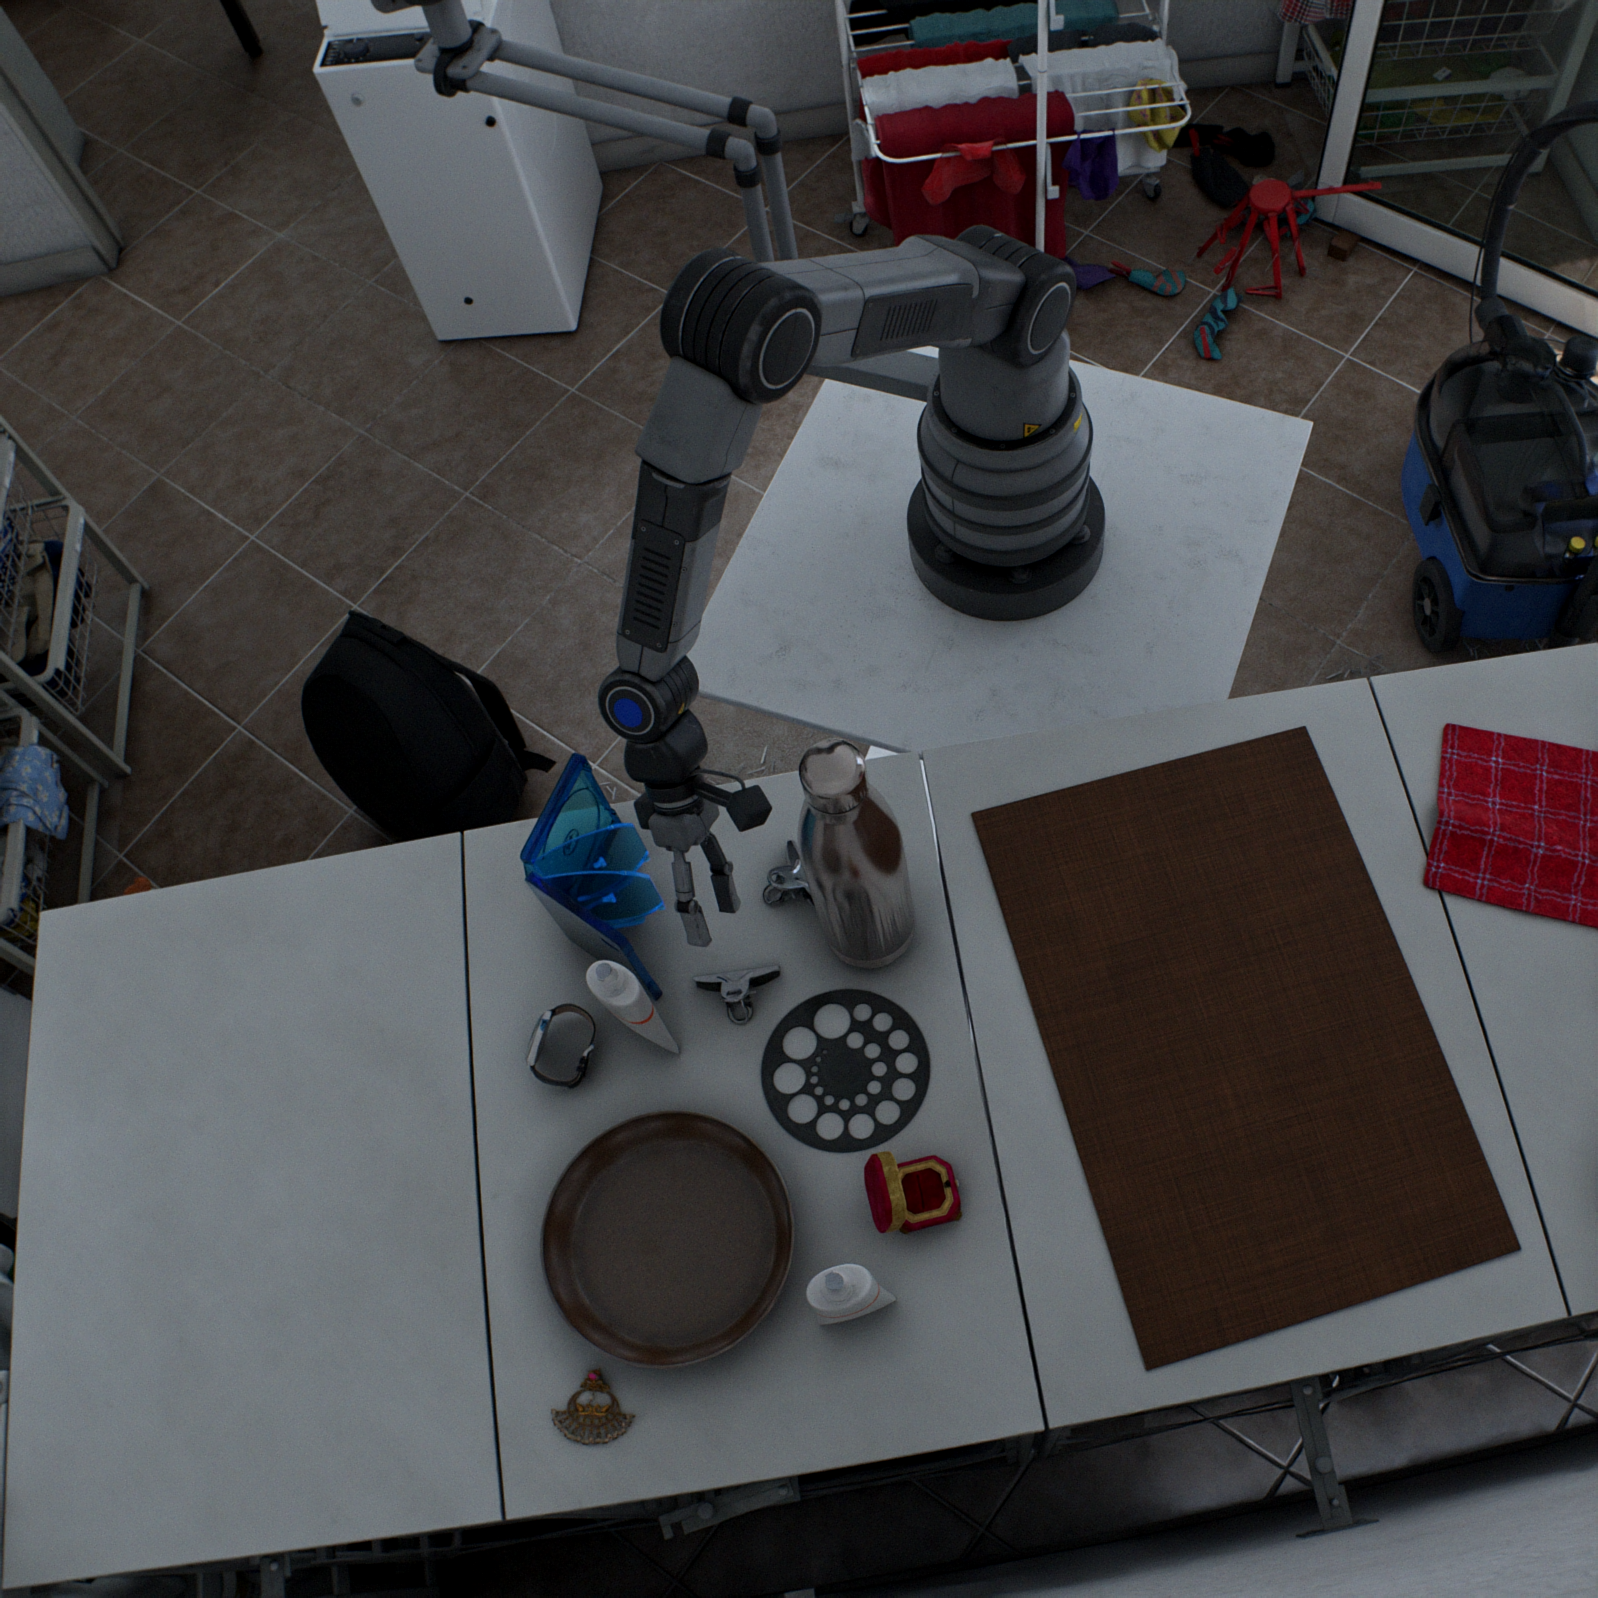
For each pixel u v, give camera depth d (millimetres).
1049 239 2769
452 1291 1143
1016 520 1351
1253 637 2596
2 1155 2117
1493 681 1350
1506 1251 1140
